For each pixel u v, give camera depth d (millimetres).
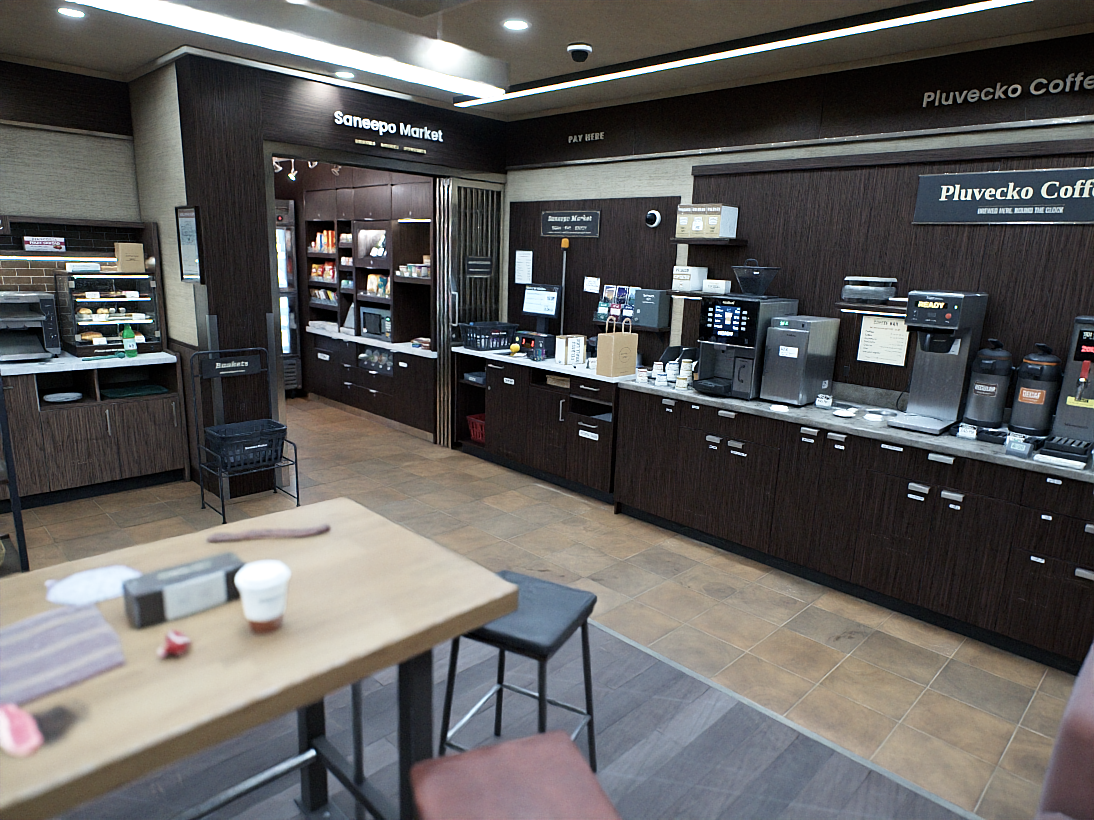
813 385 3860
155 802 2114
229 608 1457
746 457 3841
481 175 5618
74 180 4668
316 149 4619
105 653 1277
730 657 3002
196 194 4188
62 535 3973
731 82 4264
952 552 3167
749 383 3898
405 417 6351
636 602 3449
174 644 1270
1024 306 3378
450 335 5751
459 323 5568
